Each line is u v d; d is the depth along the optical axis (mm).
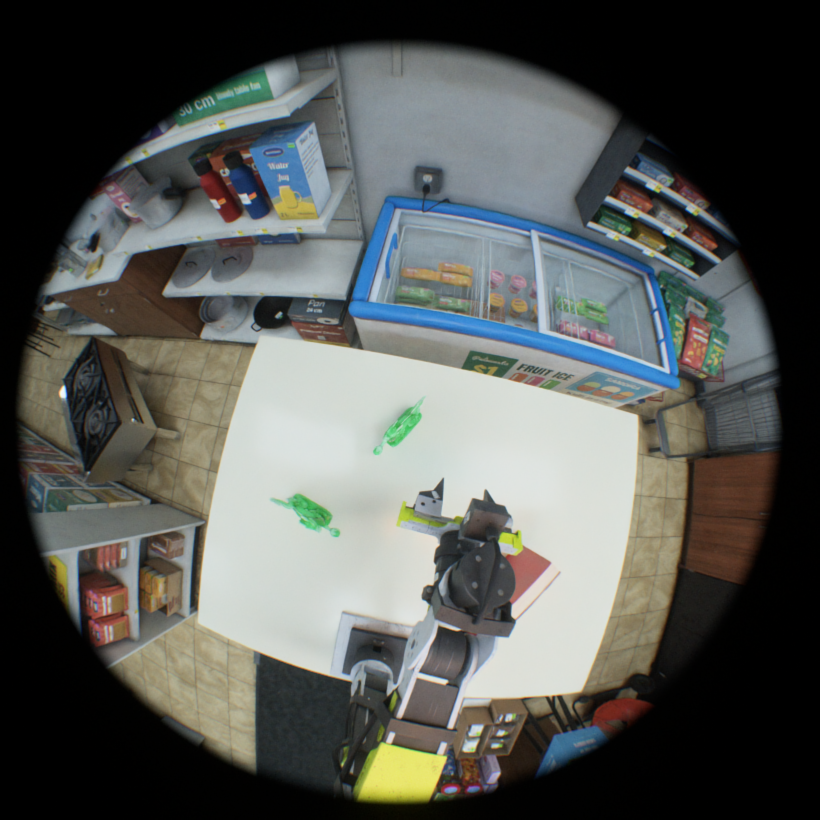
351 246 1135
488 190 788
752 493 849
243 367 1616
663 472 1442
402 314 745
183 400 1577
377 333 873
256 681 1192
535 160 615
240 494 588
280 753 1042
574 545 555
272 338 669
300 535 570
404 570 554
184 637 1239
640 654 1164
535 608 526
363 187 864
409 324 792
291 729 1106
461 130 577
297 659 503
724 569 900
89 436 997
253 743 1056
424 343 889
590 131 448
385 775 125
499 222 861
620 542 551
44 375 1684
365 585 547
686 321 868
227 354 1638
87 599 658
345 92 481
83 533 664
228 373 1609
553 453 602
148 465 1433
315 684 1201
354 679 418
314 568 555
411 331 823
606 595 522
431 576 550
